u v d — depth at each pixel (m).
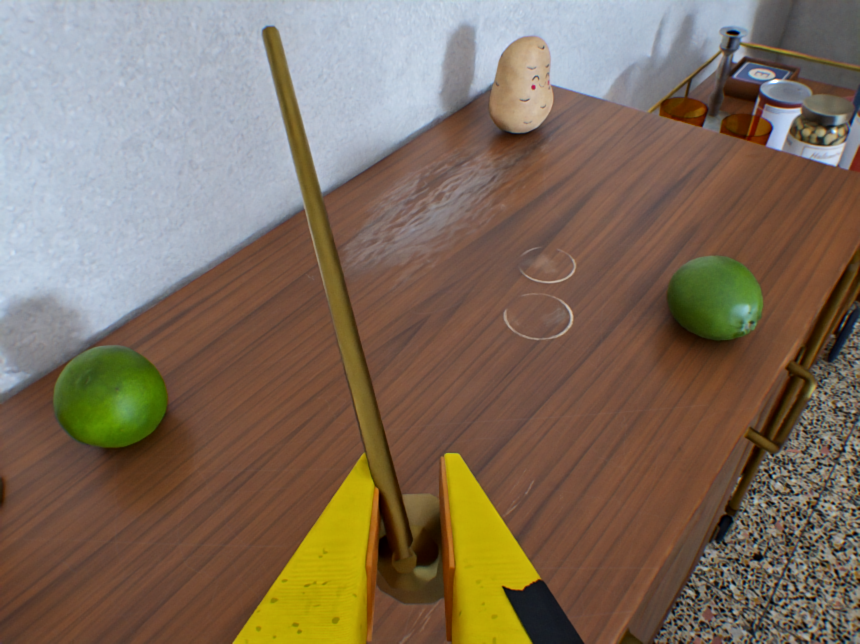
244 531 0.437
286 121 0.210
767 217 0.646
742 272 0.503
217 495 0.457
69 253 0.530
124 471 0.475
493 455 0.469
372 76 0.708
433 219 0.671
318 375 0.530
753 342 0.532
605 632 0.381
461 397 0.507
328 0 0.622
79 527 0.445
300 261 0.633
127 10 0.487
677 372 0.514
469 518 0.151
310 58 0.634
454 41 0.788
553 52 0.971
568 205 0.676
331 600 0.123
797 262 0.597
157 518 0.447
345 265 0.626
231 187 0.626
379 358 0.540
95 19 0.473
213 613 0.400
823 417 1.513
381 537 0.175
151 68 0.519
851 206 0.652
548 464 0.461
